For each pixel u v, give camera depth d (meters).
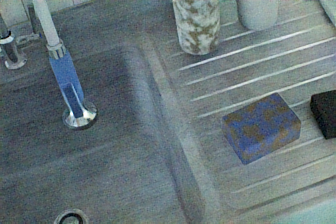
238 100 1.038
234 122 0.939
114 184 1.305
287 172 0.917
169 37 1.179
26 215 1.277
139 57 1.192
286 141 0.942
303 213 0.863
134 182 1.302
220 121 1.011
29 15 1.104
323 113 0.945
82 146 1.367
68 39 1.210
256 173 0.927
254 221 0.860
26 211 1.285
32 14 1.100
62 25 1.197
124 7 1.214
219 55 1.120
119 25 1.217
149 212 1.243
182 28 1.079
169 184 1.286
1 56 1.203
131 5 1.216
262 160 0.943
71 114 0.886
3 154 1.303
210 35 1.084
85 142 1.360
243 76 1.077
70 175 1.339
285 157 0.940
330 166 0.915
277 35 1.141
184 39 1.102
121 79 1.249
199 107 1.040
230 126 0.935
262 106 0.954
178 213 1.232
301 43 1.117
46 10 0.729
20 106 1.213
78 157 1.372
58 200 1.295
